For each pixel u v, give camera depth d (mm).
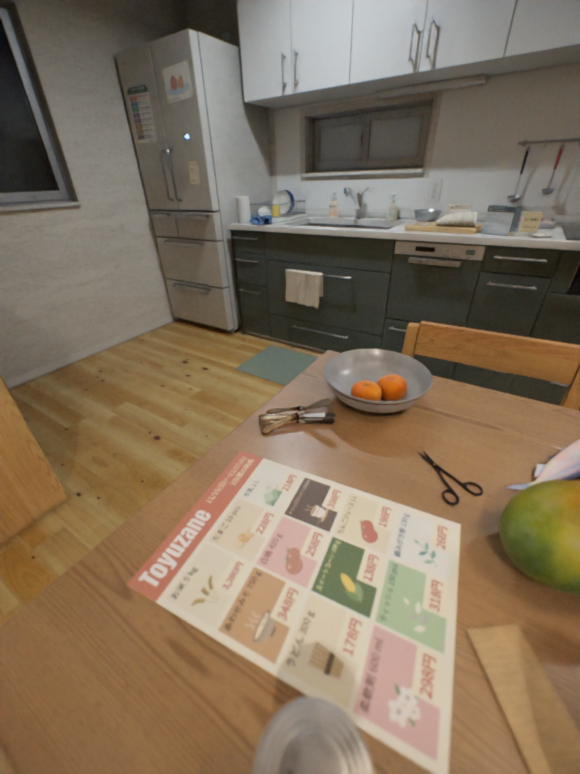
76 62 2011
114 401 2002
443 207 2158
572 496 366
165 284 2948
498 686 315
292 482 536
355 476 544
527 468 548
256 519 480
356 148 2364
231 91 2152
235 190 2404
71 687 326
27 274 2085
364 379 771
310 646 348
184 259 2650
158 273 2860
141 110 2222
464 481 529
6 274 1998
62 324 2330
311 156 2514
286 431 646
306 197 2614
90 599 395
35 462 1244
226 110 2158
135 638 360
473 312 1783
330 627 363
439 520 470
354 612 374
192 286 2725
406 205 2267
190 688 323
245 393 2035
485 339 820
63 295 2287
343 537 452
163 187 2426
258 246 2329
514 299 1656
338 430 644
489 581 399
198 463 579
